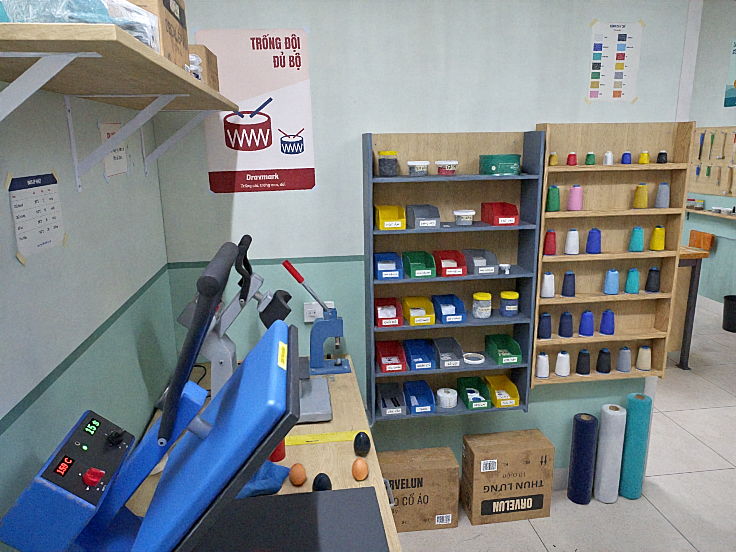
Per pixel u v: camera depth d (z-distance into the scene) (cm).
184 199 208.4
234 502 117.2
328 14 199.6
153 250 194.0
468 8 205.4
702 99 525.3
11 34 59.7
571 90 217.7
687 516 243.0
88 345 131.4
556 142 221.0
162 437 88.2
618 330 244.0
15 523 81.7
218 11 194.7
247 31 197.3
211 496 76.4
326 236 218.8
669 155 228.5
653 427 318.1
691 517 242.4
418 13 203.5
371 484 140.2
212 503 77.3
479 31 207.8
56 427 112.7
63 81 98.6
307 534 107.3
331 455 153.5
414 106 211.3
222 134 204.5
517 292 231.8
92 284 135.8
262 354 97.9
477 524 239.0
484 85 212.8
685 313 392.8
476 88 212.7
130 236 168.2
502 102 215.3
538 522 240.6
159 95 126.1
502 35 209.3
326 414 169.4
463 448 244.9
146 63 78.3
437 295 228.8
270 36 198.7
